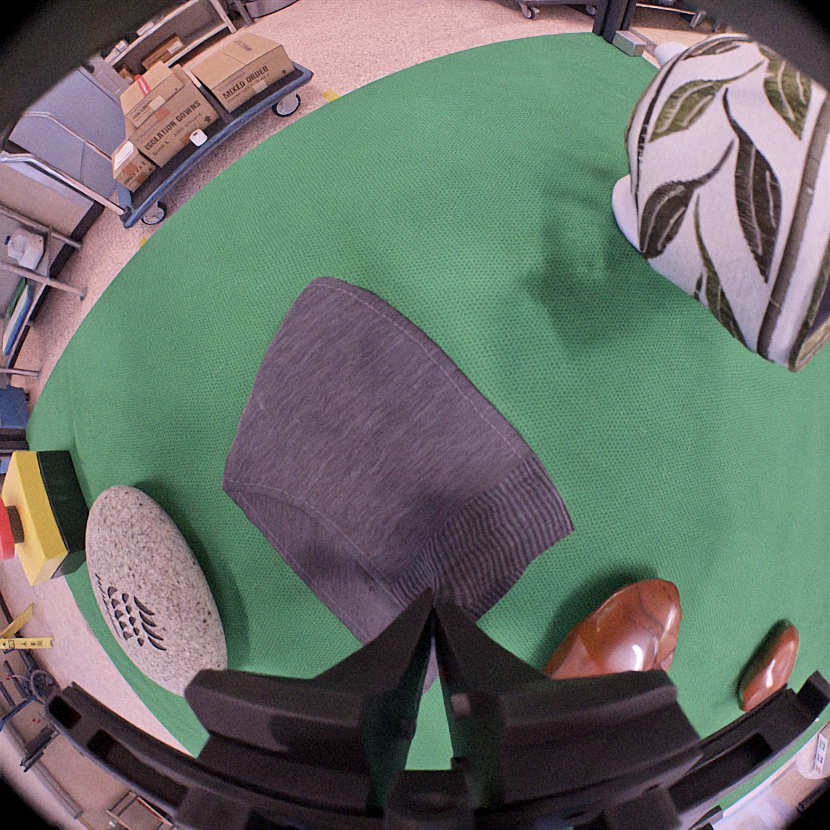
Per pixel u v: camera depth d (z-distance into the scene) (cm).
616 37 12.5
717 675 11.6
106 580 10.9
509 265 13.8
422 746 13.3
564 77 13.9
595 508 13.1
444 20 107.1
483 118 14.2
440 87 14.5
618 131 13.5
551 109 13.9
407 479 13.2
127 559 11.1
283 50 76.8
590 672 10.3
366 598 13.3
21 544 10.7
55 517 12.7
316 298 13.5
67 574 16.2
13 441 15.3
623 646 10.2
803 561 11.2
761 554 11.9
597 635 10.8
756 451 12.3
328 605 13.8
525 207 13.8
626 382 13.2
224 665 12.4
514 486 12.0
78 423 16.1
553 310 13.6
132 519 11.8
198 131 86.9
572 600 13.0
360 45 110.2
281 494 13.7
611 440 13.2
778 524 11.8
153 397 15.3
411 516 12.9
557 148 13.8
